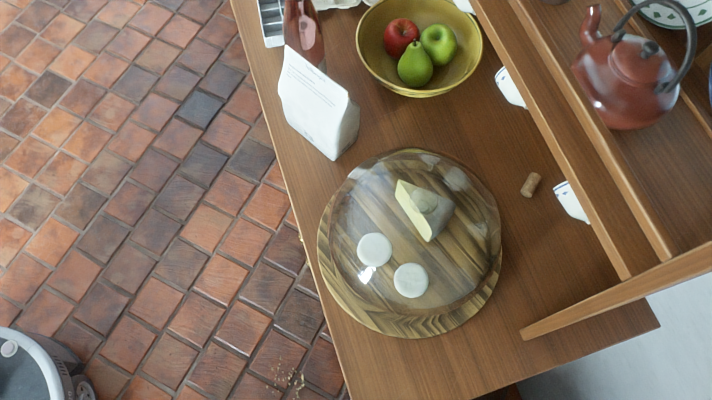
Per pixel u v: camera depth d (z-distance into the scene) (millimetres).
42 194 1903
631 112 513
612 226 519
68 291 1756
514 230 898
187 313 1727
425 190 826
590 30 558
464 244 862
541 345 819
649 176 542
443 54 948
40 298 1746
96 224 1855
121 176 1934
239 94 2085
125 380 1639
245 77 2125
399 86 991
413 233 870
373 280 837
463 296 827
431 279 838
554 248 885
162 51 2174
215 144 1990
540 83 590
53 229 1846
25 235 1837
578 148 555
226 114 2048
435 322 815
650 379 907
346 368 804
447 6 999
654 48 491
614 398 1051
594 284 859
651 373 899
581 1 641
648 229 452
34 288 1759
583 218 655
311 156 955
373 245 845
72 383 1491
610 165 478
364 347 817
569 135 562
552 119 570
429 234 824
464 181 915
